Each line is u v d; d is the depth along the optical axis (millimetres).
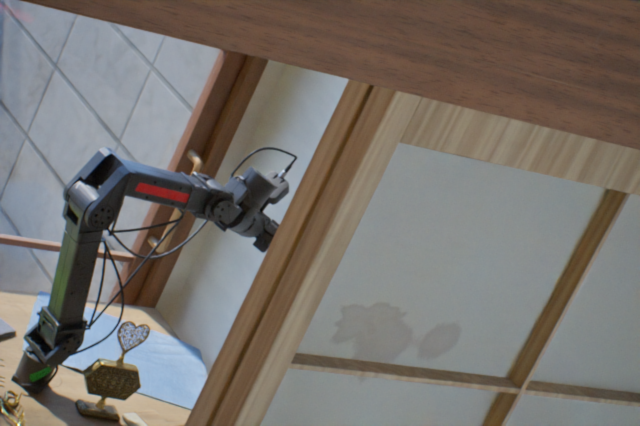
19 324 3278
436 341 1733
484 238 1694
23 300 3373
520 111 1565
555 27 1524
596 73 1577
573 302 1806
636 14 1565
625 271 1822
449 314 1723
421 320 1708
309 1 1381
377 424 1751
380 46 1449
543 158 1641
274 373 1607
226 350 1645
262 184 3154
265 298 1612
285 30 1394
